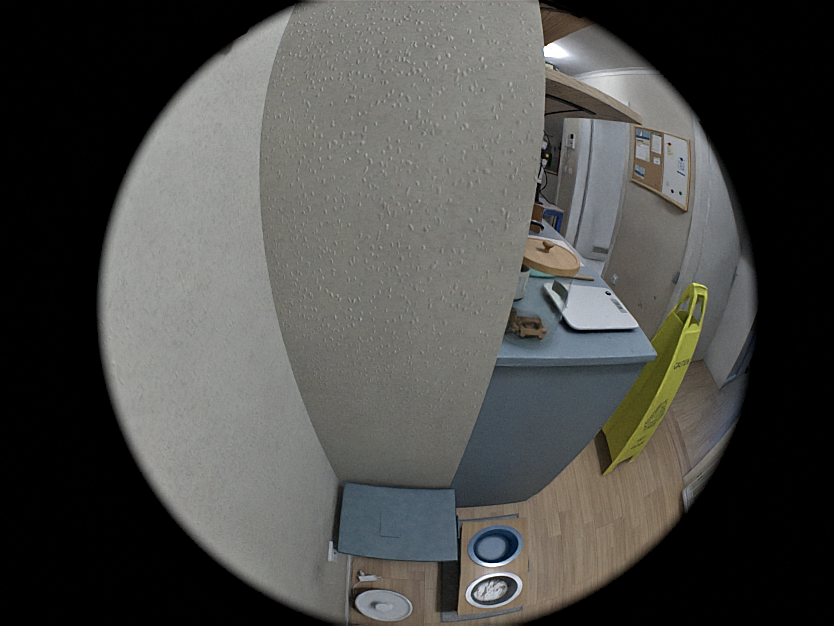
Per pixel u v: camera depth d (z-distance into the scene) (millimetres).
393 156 274
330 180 286
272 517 277
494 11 147
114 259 67
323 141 260
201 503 129
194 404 178
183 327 173
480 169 280
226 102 145
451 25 171
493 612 418
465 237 324
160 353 135
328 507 576
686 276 1192
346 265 344
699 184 835
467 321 387
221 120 155
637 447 937
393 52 198
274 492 313
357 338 405
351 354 422
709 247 1043
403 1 140
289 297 369
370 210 307
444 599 518
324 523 515
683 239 1178
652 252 1584
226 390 244
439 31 179
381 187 293
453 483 769
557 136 4543
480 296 366
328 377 452
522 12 139
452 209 306
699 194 870
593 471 1029
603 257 3273
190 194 155
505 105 236
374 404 486
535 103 230
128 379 83
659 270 1508
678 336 715
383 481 692
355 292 364
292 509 360
